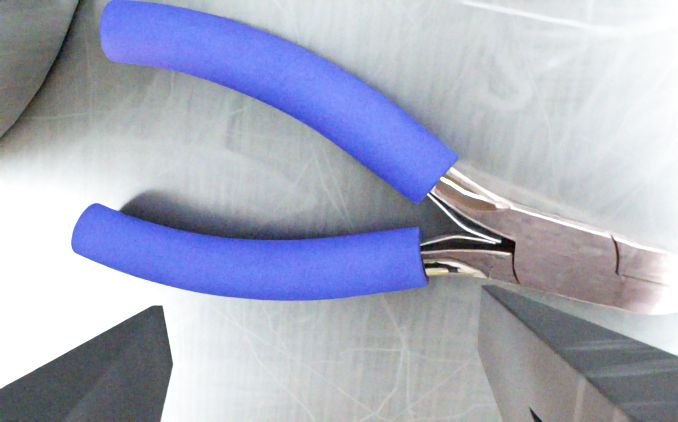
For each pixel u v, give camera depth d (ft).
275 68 0.445
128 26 0.470
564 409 0.242
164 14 0.465
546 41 0.421
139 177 0.549
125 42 0.474
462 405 0.497
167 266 0.503
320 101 0.440
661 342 0.439
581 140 0.428
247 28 0.456
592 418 0.222
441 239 0.447
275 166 0.505
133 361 0.294
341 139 0.446
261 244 0.490
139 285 0.574
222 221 0.531
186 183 0.535
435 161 0.430
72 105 0.555
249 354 0.551
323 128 0.449
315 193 0.499
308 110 0.446
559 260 0.424
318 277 0.468
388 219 0.484
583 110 0.423
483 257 0.438
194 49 0.459
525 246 0.428
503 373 0.298
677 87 0.403
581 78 0.419
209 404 0.577
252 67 0.449
